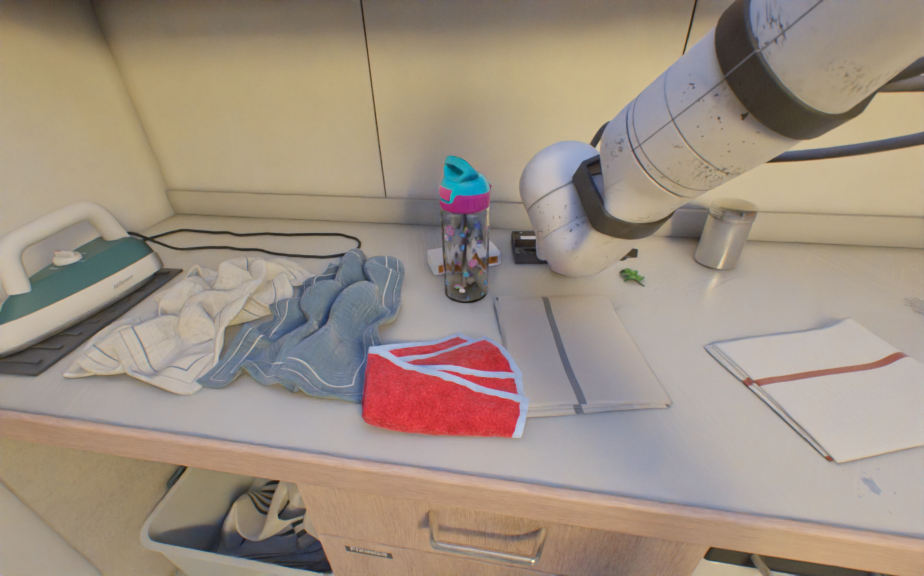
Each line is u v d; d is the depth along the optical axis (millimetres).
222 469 442
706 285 675
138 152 911
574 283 690
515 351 535
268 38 773
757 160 195
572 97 742
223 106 860
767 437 423
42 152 732
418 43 736
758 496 371
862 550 336
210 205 981
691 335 567
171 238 887
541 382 488
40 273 596
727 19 172
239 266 703
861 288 657
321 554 1072
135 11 787
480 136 805
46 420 455
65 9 752
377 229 903
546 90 742
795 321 588
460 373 472
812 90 155
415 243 838
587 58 705
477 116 786
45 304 577
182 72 835
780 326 579
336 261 778
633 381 485
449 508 468
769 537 347
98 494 856
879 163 717
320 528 550
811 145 720
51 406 483
